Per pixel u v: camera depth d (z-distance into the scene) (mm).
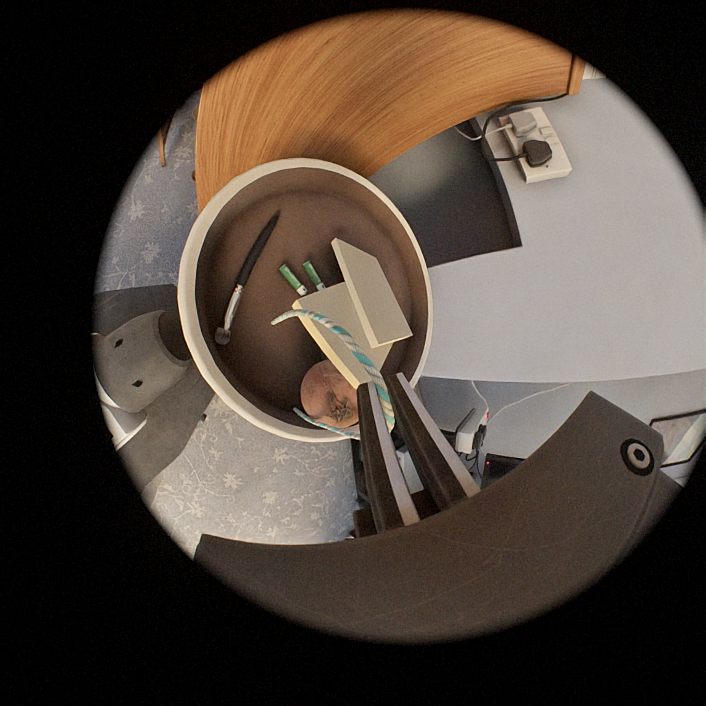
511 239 509
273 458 450
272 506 366
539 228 239
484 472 482
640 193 89
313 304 133
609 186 126
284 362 165
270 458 441
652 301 135
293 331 178
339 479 667
